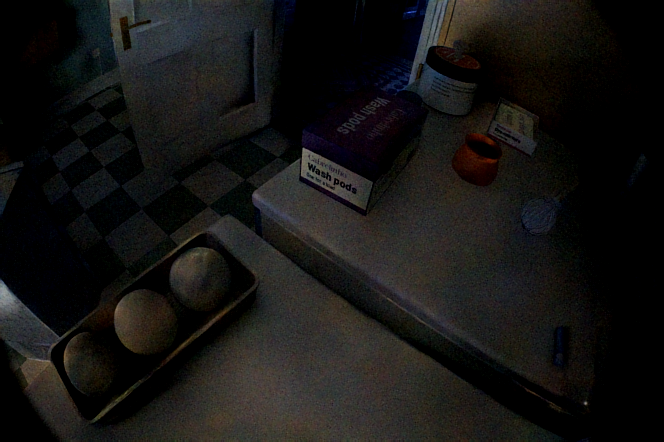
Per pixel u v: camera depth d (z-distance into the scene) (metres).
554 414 0.305
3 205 0.728
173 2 1.363
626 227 0.496
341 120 0.426
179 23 1.470
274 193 0.449
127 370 0.275
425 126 0.599
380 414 0.281
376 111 0.451
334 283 0.443
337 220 0.429
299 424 0.270
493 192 0.499
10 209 0.761
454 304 0.363
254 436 0.257
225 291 0.308
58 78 2.300
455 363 0.376
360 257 0.395
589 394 0.282
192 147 2.076
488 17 0.632
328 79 3.114
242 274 0.344
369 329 0.340
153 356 0.291
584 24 0.481
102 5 2.246
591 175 0.400
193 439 0.246
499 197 0.493
